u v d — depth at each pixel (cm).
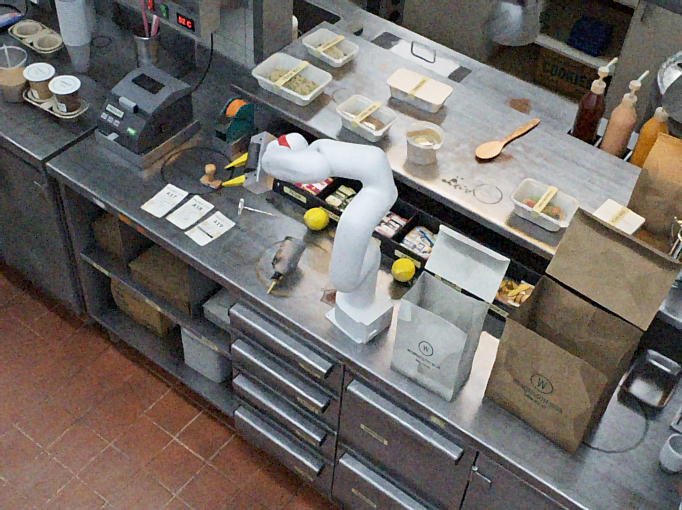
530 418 212.3
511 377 208.6
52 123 283.2
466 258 206.2
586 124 277.1
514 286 242.5
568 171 259.5
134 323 321.1
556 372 197.4
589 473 206.8
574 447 207.5
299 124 269.2
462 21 448.2
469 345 210.0
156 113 265.9
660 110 262.9
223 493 295.7
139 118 264.9
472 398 219.4
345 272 204.1
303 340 235.2
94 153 274.4
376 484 249.1
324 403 243.0
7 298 347.9
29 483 293.6
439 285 211.4
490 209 245.7
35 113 286.1
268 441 275.3
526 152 264.4
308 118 269.0
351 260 200.6
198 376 306.7
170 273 285.4
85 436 307.5
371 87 282.3
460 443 216.7
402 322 210.1
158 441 307.9
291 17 290.9
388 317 230.6
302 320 233.3
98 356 331.6
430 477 234.5
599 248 200.2
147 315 313.2
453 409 216.8
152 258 289.5
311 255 250.0
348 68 288.8
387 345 229.3
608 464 208.8
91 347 334.0
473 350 214.8
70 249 302.4
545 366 198.7
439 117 273.6
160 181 267.4
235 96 299.5
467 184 252.5
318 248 252.1
